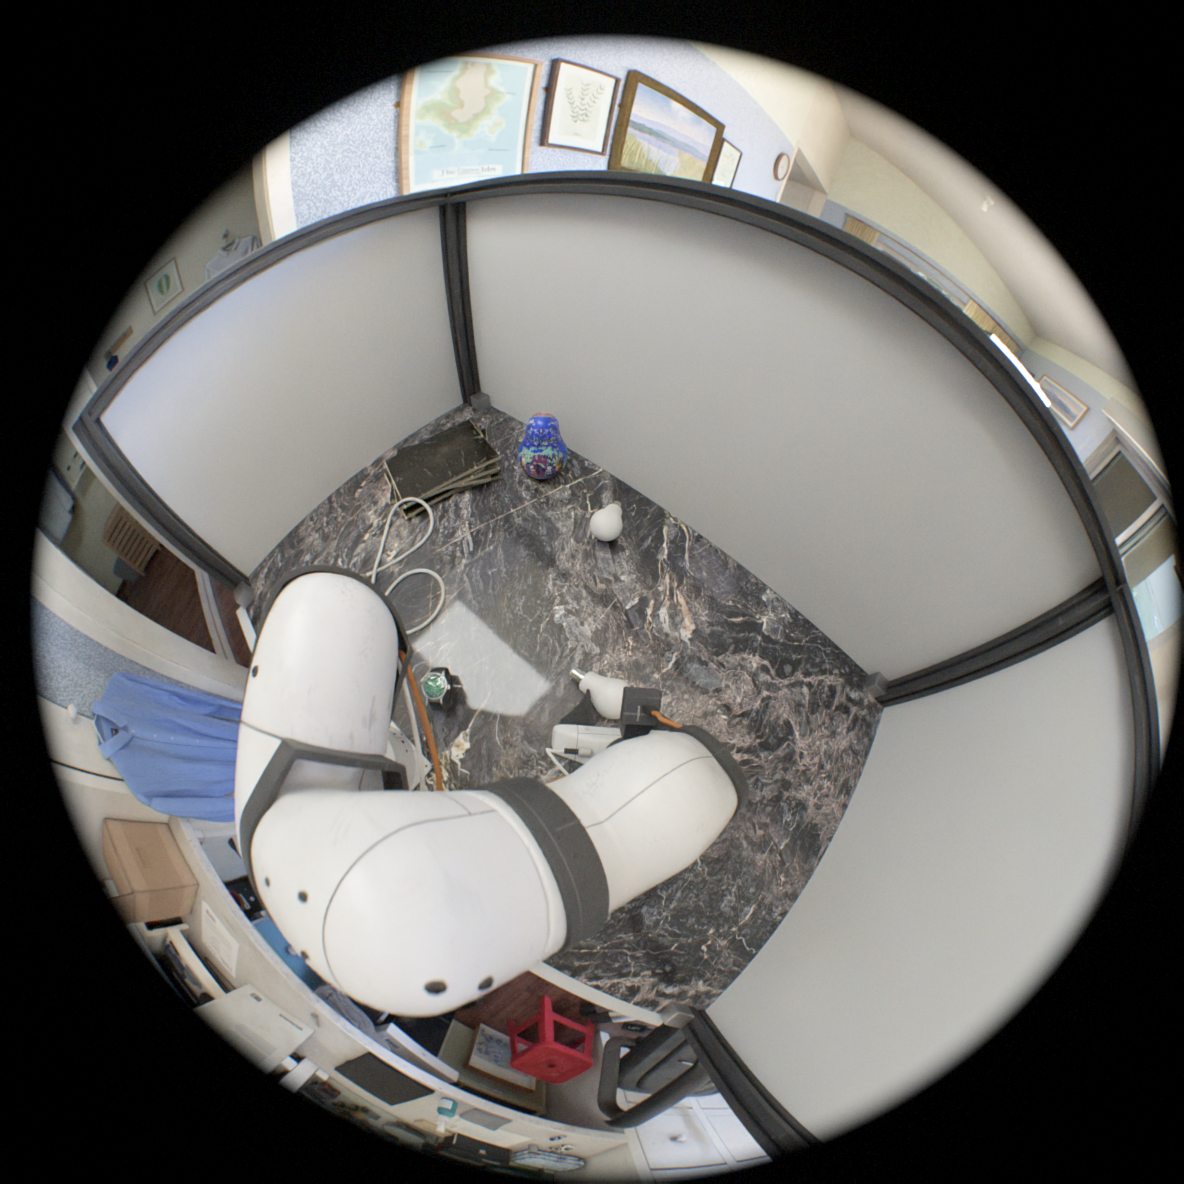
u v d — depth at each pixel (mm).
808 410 348
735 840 440
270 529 494
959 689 375
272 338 252
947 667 406
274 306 210
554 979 313
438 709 435
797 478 435
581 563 602
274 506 475
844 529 435
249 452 354
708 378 407
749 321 303
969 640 356
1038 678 206
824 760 508
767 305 272
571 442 701
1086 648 121
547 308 447
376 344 446
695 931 369
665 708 518
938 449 250
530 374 604
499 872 74
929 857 236
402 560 559
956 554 309
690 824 132
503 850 83
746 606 613
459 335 559
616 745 176
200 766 412
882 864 304
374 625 135
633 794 138
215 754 522
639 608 581
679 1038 370
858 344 238
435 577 551
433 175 265
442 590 540
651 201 215
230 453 316
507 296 458
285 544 534
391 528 582
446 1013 532
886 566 417
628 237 277
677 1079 185
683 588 609
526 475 672
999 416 157
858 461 348
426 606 531
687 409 471
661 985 319
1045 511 159
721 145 480
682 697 528
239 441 321
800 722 533
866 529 406
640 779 142
